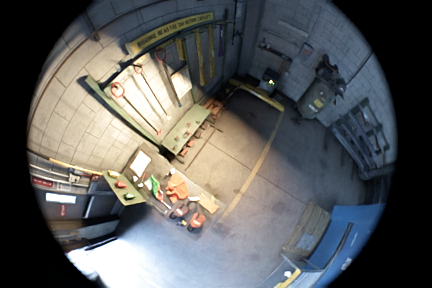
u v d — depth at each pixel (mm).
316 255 952
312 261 894
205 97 2258
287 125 2376
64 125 377
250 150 2201
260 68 2537
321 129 2334
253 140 2269
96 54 371
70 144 482
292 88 2381
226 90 2504
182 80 1390
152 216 1777
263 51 2042
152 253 1447
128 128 1129
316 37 909
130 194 902
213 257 1475
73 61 226
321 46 984
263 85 2492
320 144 2188
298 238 1370
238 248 1537
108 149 969
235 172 2068
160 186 1195
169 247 1544
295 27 1005
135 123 1128
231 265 1377
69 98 346
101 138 827
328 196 1708
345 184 1717
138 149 1351
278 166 2071
